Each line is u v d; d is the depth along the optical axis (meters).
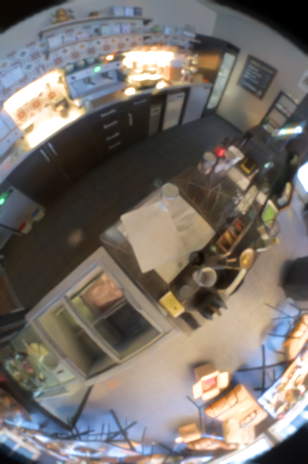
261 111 1.263
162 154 1.835
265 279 1.445
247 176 0.722
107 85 0.907
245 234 0.639
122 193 1.694
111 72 0.780
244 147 0.733
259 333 1.271
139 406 1.049
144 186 1.714
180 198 0.676
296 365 0.441
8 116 0.539
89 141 1.264
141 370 1.231
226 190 0.693
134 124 1.437
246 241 0.631
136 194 1.690
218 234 0.639
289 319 1.260
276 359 1.085
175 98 1.358
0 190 0.952
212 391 0.881
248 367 1.135
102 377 0.497
